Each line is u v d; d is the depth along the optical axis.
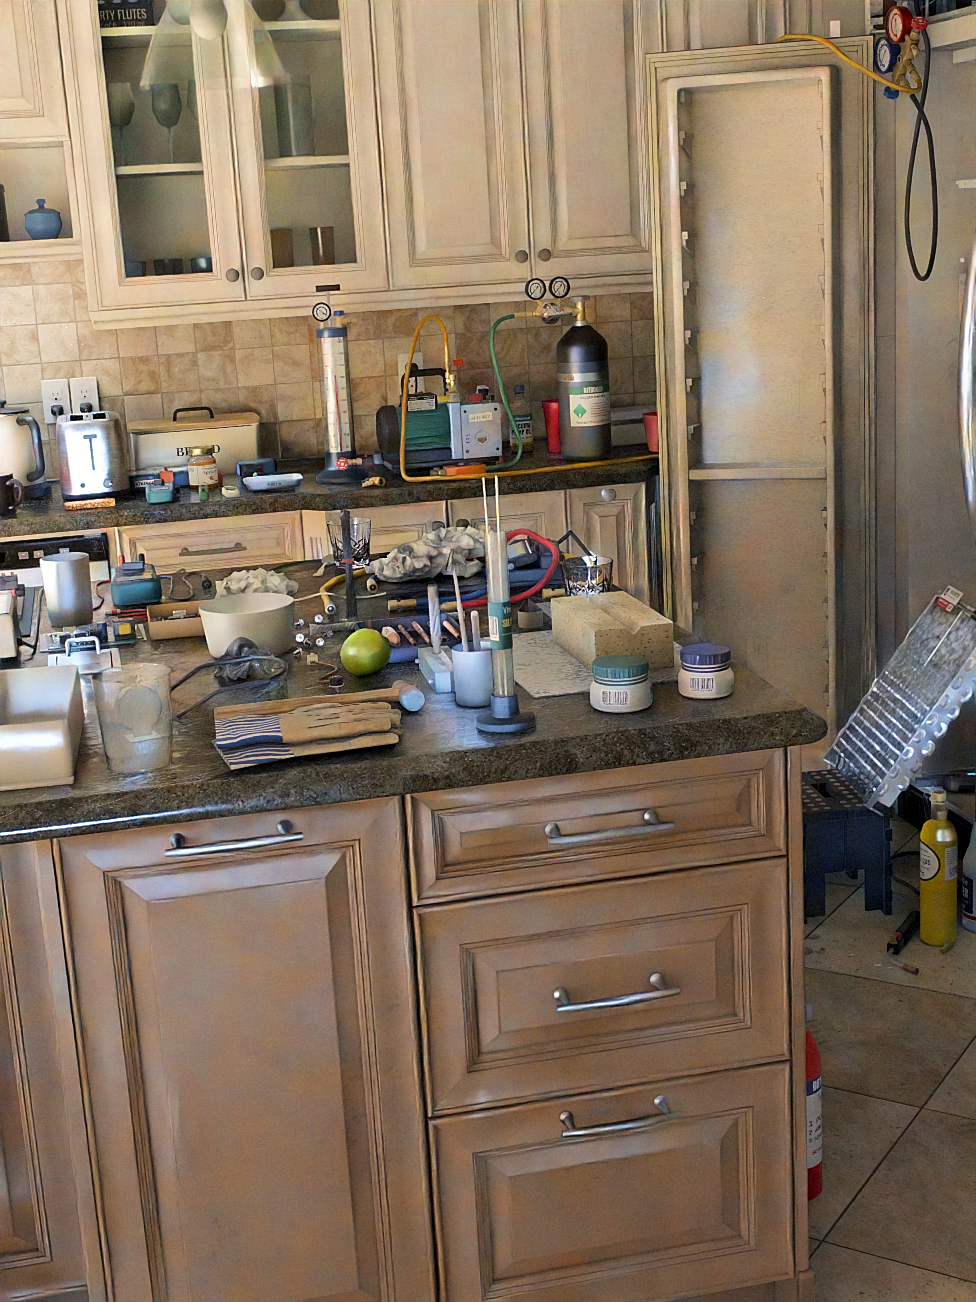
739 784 2.251
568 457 4.550
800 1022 2.336
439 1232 2.287
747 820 2.266
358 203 4.445
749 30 4.567
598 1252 2.357
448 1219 2.291
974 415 4.239
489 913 2.208
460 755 2.141
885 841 3.832
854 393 4.202
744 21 4.554
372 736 2.157
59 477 4.764
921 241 4.111
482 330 4.927
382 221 4.464
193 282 4.397
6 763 2.097
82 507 4.217
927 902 3.684
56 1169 2.446
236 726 2.184
